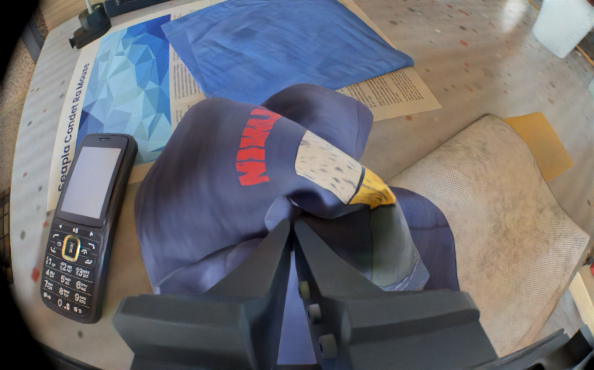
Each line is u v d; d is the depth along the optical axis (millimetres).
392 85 239
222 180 115
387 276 110
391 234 108
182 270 119
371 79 239
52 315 113
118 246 147
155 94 207
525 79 291
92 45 238
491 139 199
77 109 193
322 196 118
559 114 271
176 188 122
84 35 226
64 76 212
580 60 407
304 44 247
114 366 110
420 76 252
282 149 106
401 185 165
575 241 171
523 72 299
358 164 107
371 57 246
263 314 65
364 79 229
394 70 243
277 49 239
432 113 229
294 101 162
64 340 108
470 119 233
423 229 141
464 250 159
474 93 253
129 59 227
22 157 162
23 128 176
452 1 370
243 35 246
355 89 230
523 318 144
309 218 126
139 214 129
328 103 158
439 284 139
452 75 261
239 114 121
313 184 113
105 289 133
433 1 354
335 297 62
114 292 133
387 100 229
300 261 100
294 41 248
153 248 127
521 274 160
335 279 77
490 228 170
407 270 114
